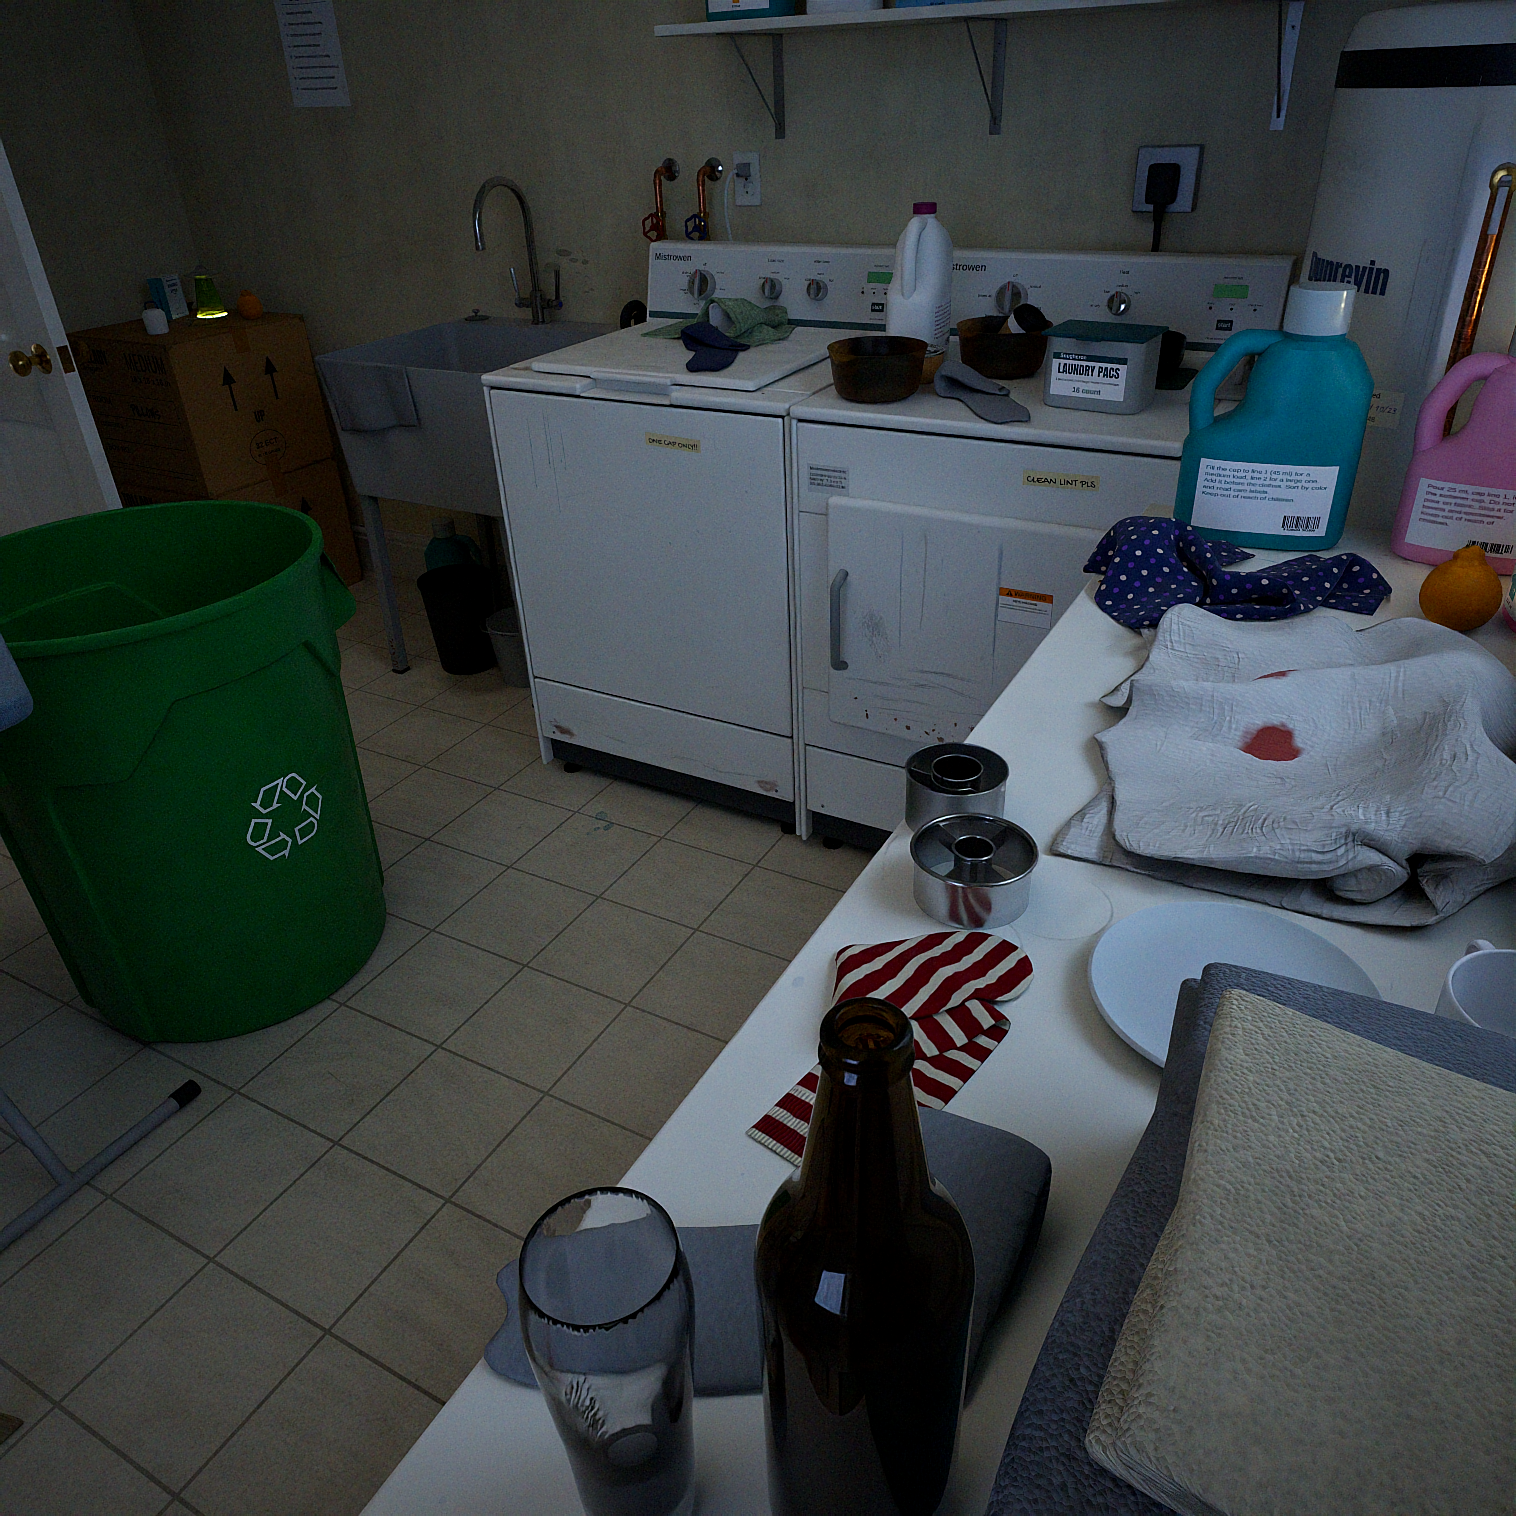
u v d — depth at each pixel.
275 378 3.384
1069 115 2.275
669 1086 1.854
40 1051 1.981
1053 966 0.737
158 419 3.237
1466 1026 0.512
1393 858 0.757
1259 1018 0.459
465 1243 1.617
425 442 2.725
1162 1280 0.368
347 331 3.487
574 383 2.154
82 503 2.713
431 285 3.249
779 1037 0.692
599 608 2.385
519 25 2.757
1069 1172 0.600
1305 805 0.799
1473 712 0.847
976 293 2.302
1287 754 0.914
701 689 2.349
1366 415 1.256
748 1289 0.539
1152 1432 0.329
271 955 1.941
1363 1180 0.388
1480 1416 0.323
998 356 2.007
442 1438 0.494
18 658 1.563
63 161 3.249
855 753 2.217
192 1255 1.618
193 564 2.119
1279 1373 0.337
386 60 2.983
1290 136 2.115
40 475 2.763
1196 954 0.731
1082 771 0.939
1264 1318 0.350
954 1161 0.566
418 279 3.262
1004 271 2.266
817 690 2.196
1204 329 2.120
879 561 1.957
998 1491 0.350
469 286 3.186
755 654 2.238
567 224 2.944
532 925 2.225
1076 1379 0.372
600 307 3.010
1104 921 0.774
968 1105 0.641
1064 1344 0.383
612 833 2.488
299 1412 1.418
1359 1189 0.386
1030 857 0.789
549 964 2.124
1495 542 1.232
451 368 3.166
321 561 2.059
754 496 2.072
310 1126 1.812
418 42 2.912
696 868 2.365
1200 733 0.936
